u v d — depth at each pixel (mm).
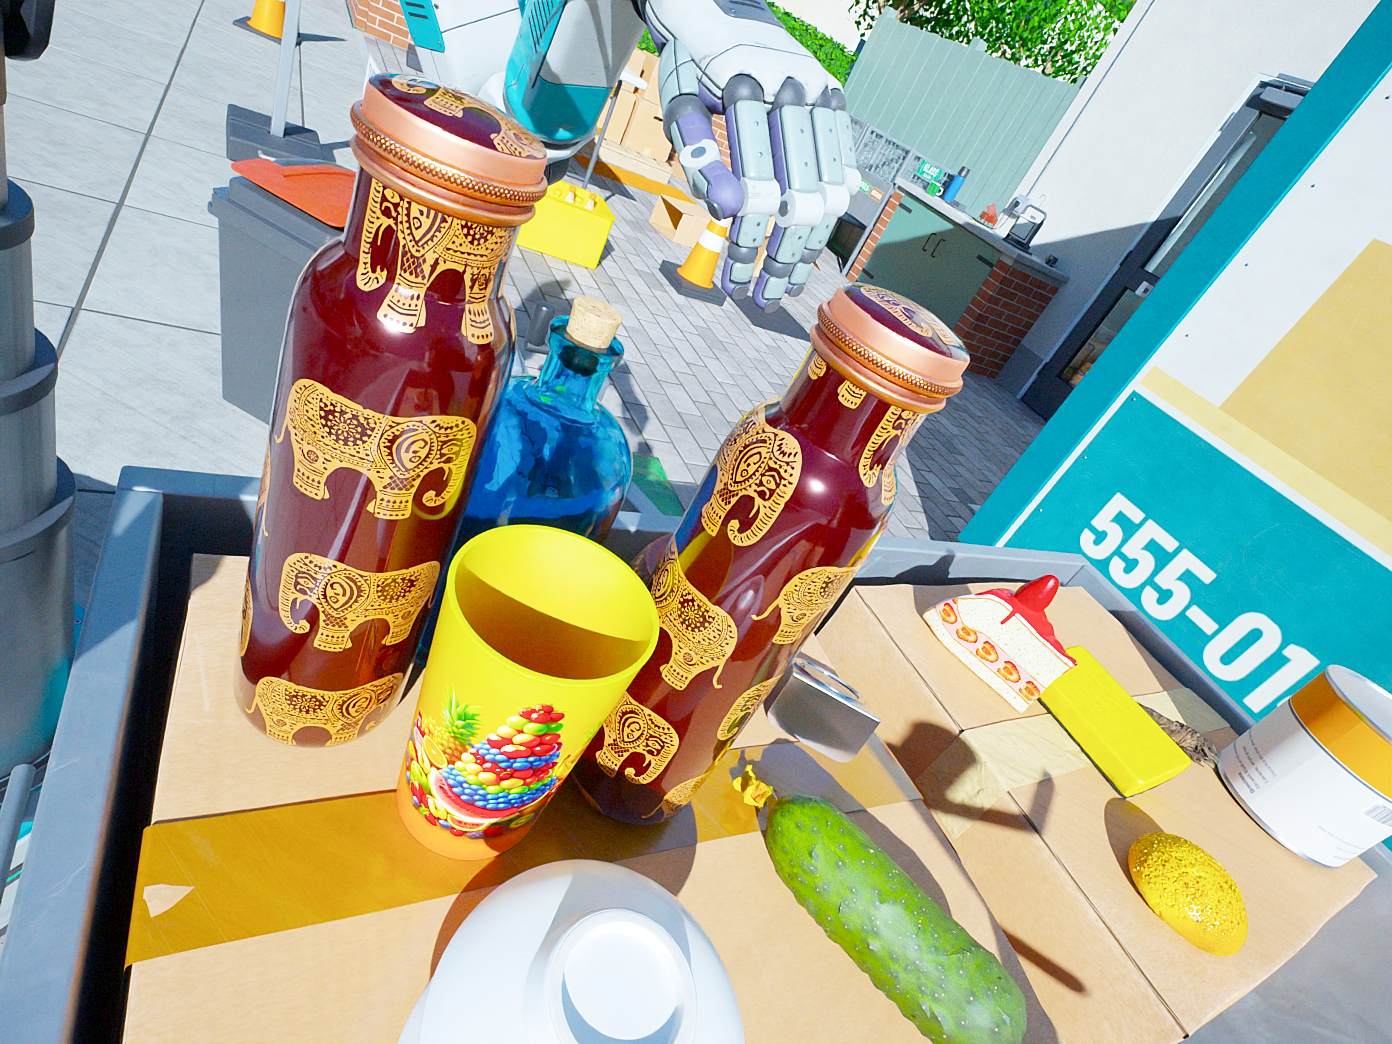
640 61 5069
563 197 3322
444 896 294
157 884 257
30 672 635
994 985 316
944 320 4924
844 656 635
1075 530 2108
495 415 257
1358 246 1635
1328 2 3773
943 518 2783
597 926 219
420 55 598
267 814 290
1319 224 1698
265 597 269
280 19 3937
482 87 570
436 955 277
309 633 272
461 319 223
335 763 318
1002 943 400
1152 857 476
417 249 209
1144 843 490
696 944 242
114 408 1410
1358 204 1642
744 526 261
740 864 366
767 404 272
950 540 2440
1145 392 1983
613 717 322
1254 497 1754
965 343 4837
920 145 5989
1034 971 480
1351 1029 650
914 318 236
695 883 346
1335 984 661
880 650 605
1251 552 1749
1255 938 495
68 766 265
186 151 2422
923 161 5886
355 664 287
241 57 3471
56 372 544
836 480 250
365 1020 253
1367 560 1574
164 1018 232
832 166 330
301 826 291
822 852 344
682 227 4244
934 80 5930
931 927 326
